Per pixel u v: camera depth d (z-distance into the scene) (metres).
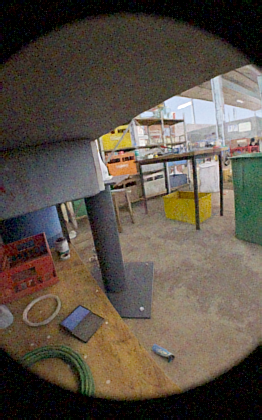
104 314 0.624
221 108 8.496
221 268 1.062
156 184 3.035
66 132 0.283
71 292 0.772
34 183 0.338
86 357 0.463
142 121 2.772
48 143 0.341
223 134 8.860
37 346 0.506
